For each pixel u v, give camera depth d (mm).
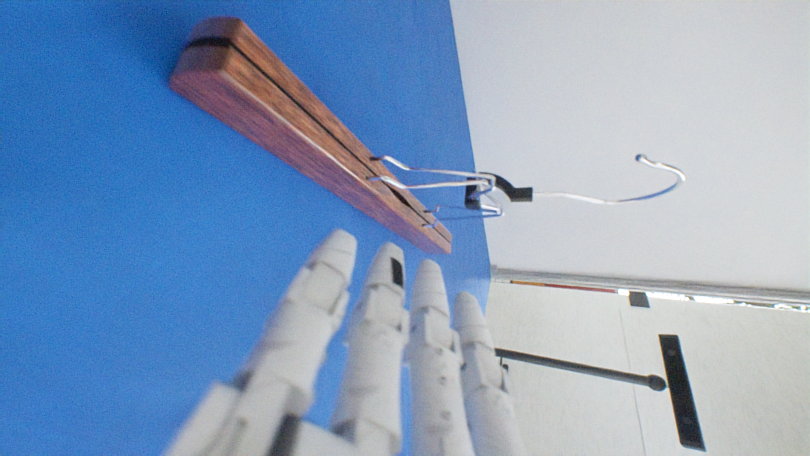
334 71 208
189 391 125
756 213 503
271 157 161
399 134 301
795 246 518
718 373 1077
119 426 105
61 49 91
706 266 599
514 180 613
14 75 83
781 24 355
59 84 91
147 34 111
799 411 951
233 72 107
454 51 474
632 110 463
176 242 120
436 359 81
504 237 727
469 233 582
